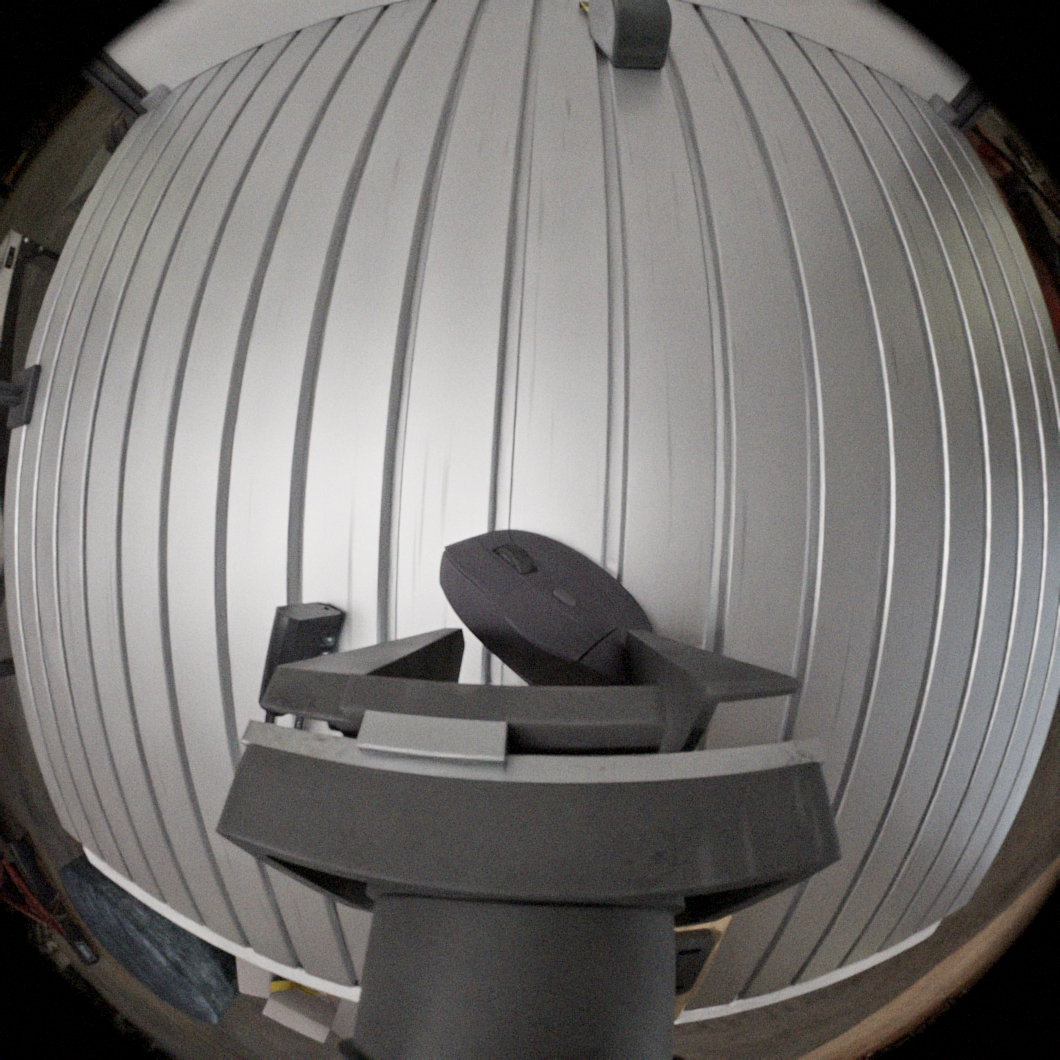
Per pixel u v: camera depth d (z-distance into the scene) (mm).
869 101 200
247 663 235
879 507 211
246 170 242
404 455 228
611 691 71
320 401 231
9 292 416
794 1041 989
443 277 226
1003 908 862
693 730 81
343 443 230
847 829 211
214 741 238
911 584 209
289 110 235
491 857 54
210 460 236
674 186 217
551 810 60
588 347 221
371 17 231
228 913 243
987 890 909
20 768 1298
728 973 216
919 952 943
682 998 202
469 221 225
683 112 226
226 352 236
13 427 251
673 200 217
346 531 230
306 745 68
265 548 234
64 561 249
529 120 234
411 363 229
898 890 205
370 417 229
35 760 1266
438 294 226
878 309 208
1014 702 198
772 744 65
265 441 233
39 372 253
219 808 239
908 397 208
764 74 208
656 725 67
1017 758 195
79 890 775
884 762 210
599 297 221
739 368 216
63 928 1049
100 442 245
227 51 228
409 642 128
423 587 228
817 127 207
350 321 230
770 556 216
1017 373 197
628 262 219
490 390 225
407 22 228
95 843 259
